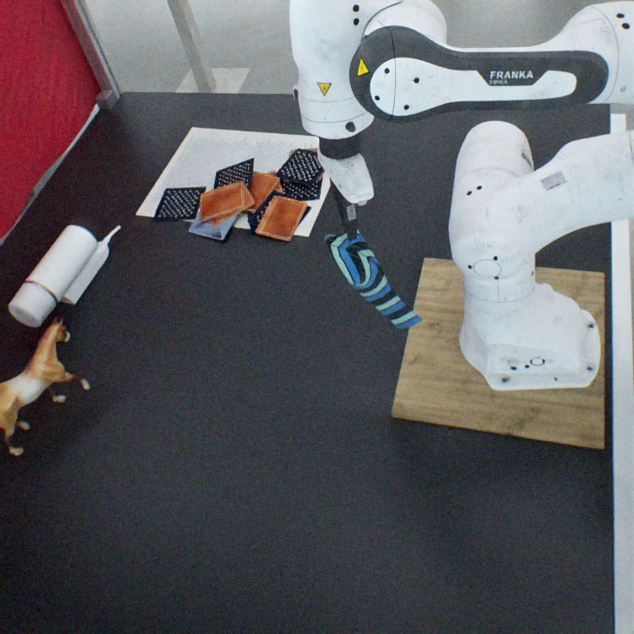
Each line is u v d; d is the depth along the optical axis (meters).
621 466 1.109
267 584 1.081
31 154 1.859
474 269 0.993
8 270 1.668
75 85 1.997
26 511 1.236
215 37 3.732
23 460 1.307
